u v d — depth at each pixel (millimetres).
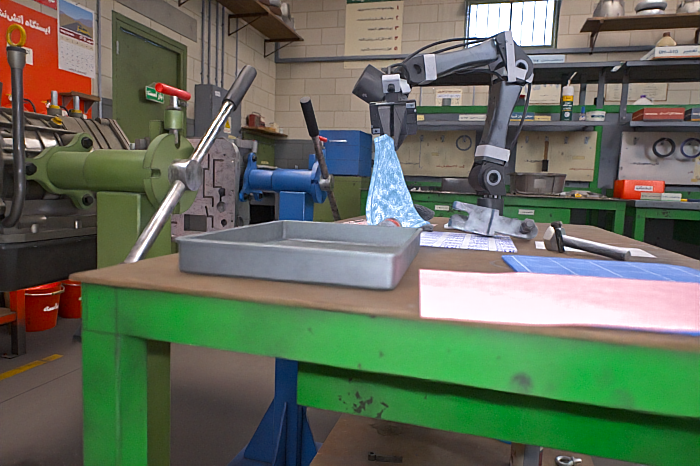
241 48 5274
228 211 1371
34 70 2908
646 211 2401
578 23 5156
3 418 1762
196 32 4449
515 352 360
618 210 2436
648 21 4690
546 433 548
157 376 788
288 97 6124
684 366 330
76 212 860
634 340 326
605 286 481
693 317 368
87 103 3279
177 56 4279
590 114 2833
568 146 3017
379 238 735
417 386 585
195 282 443
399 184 1006
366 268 439
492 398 561
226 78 5017
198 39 4499
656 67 2842
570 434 541
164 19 4008
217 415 1849
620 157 2943
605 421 530
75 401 1916
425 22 5588
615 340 330
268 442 1521
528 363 358
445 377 376
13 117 683
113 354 463
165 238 785
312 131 1245
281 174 1404
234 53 5139
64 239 814
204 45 4598
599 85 2963
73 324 2899
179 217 1417
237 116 4916
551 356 353
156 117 4069
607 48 5057
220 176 1369
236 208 1374
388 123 1006
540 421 548
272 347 415
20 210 702
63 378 2127
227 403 1952
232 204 1365
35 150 777
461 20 5478
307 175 1382
